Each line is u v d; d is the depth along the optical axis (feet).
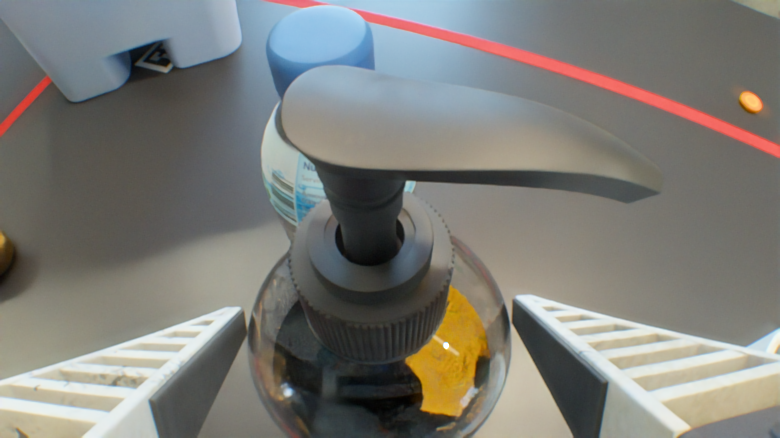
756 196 1.145
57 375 0.240
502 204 1.158
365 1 1.632
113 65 1.384
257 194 1.196
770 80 1.413
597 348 0.275
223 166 1.249
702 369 0.216
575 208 1.145
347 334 0.268
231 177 1.228
